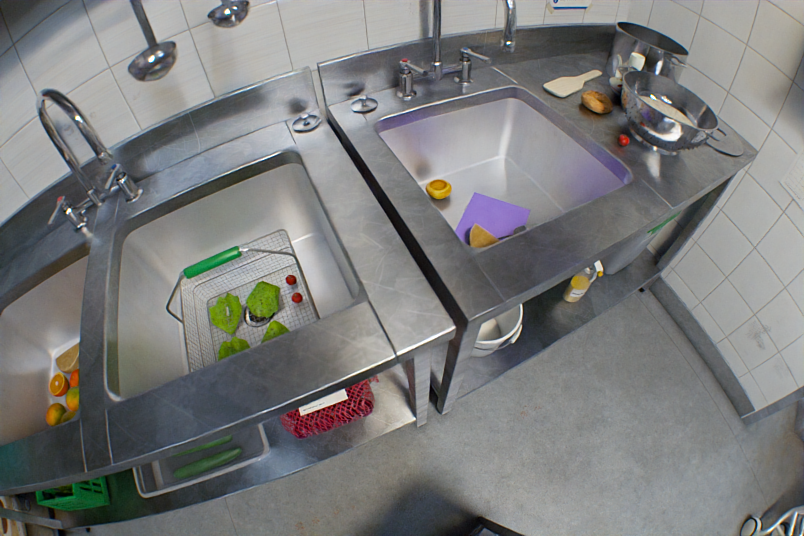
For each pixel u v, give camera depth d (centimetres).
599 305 126.0
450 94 87.0
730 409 110.5
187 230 79.0
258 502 107.4
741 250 96.0
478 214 95.2
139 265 74.0
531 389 128.9
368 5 71.5
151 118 67.4
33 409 59.6
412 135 89.8
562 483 106.8
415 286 53.7
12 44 32.3
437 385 113.0
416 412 97.6
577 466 109.7
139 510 85.4
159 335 72.0
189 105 70.4
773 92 61.1
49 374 73.3
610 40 105.7
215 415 42.9
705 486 94.1
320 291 89.2
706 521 84.7
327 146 75.6
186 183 72.3
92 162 64.0
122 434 40.3
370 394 112.2
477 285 53.3
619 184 72.9
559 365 133.5
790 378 78.8
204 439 42.4
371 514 105.5
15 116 44.0
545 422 120.8
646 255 138.3
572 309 126.0
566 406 123.6
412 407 101.0
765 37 53.5
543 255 55.9
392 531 101.8
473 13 83.2
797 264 71.9
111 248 62.5
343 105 86.1
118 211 69.2
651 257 137.5
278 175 80.8
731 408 110.7
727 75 75.6
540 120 89.2
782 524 62.7
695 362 126.5
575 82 89.8
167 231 76.1
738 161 71.7
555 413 122.4
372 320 50.7
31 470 33.3
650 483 100.9
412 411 107.5
